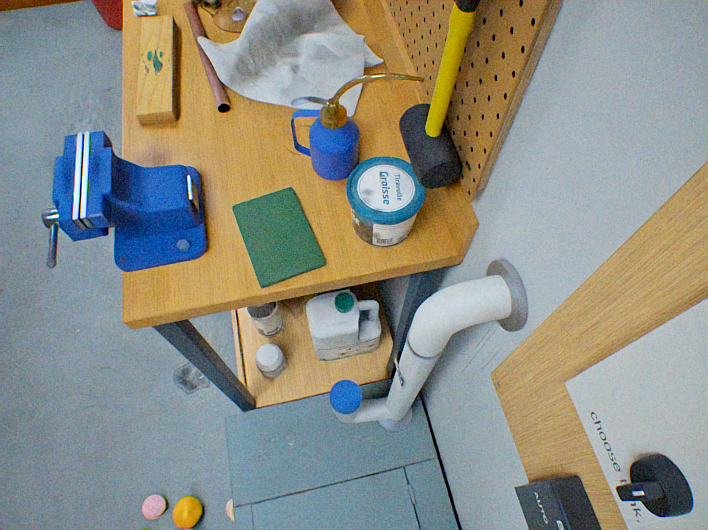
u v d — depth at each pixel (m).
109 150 0.620
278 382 1.323
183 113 0.821
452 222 0.684
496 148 0.519
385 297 1.508
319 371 1.338
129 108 0.826
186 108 0.827
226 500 1.346
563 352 0.441
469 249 0.682
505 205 0.541
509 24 0.413
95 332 1.579
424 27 0.622
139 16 0.943
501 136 0.502
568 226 0.425
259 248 0.686
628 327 0.343
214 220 0.718
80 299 1.635
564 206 0.425
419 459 1.120
